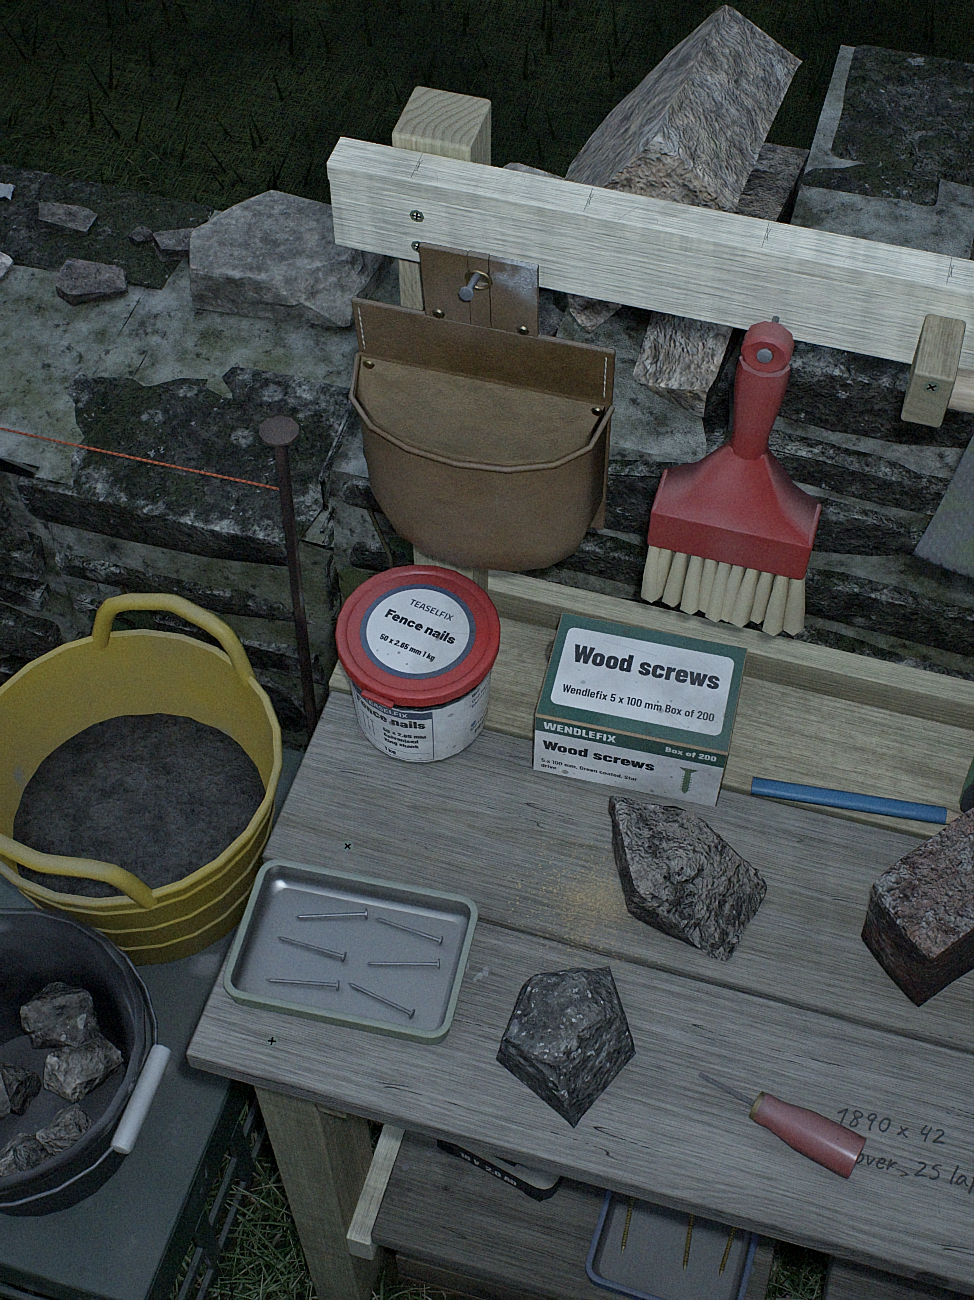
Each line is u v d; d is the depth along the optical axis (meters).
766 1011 1.128
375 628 1.180
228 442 1.714
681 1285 1.391
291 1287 1.648
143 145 2.689
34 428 1.728
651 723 1.169
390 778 1.231
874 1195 1.058
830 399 1.294
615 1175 1.065
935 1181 1.063
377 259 1.803
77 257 1.867
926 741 1.249
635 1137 1.079
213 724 1.656
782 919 1.167
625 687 1.186
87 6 2.898
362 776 1.232
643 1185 1.061
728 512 1.032
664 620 1.352
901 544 1.402
